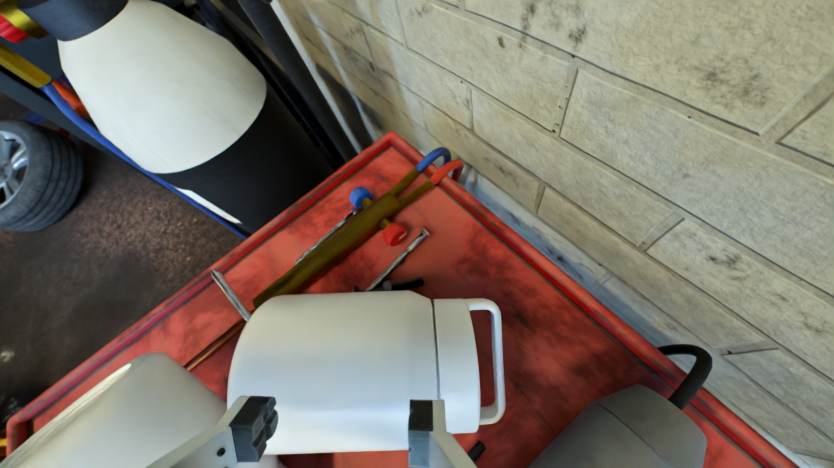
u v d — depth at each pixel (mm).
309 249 321
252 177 424
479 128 370
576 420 193
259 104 396
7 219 1528
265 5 295
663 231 250
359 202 325
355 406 164
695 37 150
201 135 354
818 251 170
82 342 1300
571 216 340
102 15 289
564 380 231
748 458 192
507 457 217
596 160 255
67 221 1688
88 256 1528
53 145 1608
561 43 209
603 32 183
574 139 259
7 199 1536
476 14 252
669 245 255
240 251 338
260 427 121
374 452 236
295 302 202
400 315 186
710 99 163
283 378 167
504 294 268
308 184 510
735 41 140
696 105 170
